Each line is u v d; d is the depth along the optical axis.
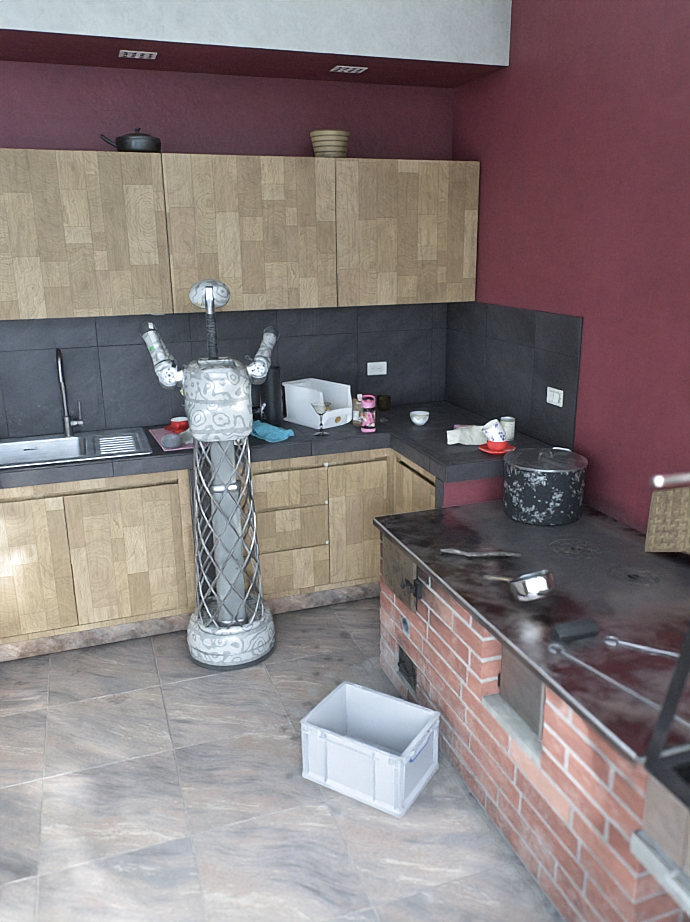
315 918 2.113
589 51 2.968
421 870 2.269
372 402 3.706
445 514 3.175
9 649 3.417
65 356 3.697
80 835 2.418
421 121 3.997
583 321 3.172
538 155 3.353
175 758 2.773
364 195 3.653
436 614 2.705
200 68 3.485
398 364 4.304
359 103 3.865
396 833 2.410
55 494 3.343
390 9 3.261
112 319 3.726
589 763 1.898
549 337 3.399
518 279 3.605
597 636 2.192
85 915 2.132
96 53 3.195
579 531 2.976
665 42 2.599
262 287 3.602
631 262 2.864
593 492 3.228
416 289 3.869
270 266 3.589
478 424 3.882
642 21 2.690
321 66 3.468
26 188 3.167
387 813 2.494
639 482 2.948
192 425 3.017
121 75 3.476
